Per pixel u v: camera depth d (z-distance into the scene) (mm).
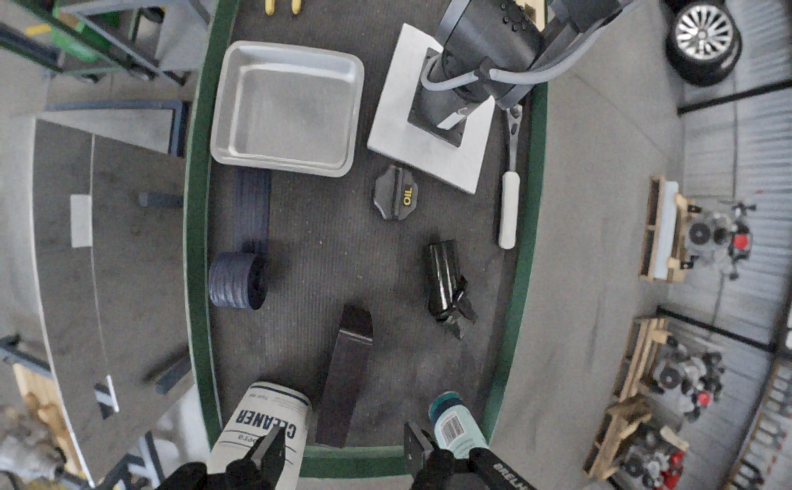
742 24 979
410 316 301
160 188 561
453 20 124
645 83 1535
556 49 112
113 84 692
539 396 1580
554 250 1415
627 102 1479
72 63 479
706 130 1583
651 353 1872
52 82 548
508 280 331
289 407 241
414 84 253
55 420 615
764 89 840
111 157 371
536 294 1420
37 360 576
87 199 681
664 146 1710
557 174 1350
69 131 251
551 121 1295
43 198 215
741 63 1087
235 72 203
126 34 552
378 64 253
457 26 127
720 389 1073
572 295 1518
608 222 1542
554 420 1692
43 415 554
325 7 228
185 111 822
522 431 1596
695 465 1326
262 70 219
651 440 1584
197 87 179
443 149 270
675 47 1411
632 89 1485
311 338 275
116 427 375
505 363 327
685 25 1361
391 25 249
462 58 147
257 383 254
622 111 1469
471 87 175
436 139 267
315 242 263
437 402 318
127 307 455
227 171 228
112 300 404
